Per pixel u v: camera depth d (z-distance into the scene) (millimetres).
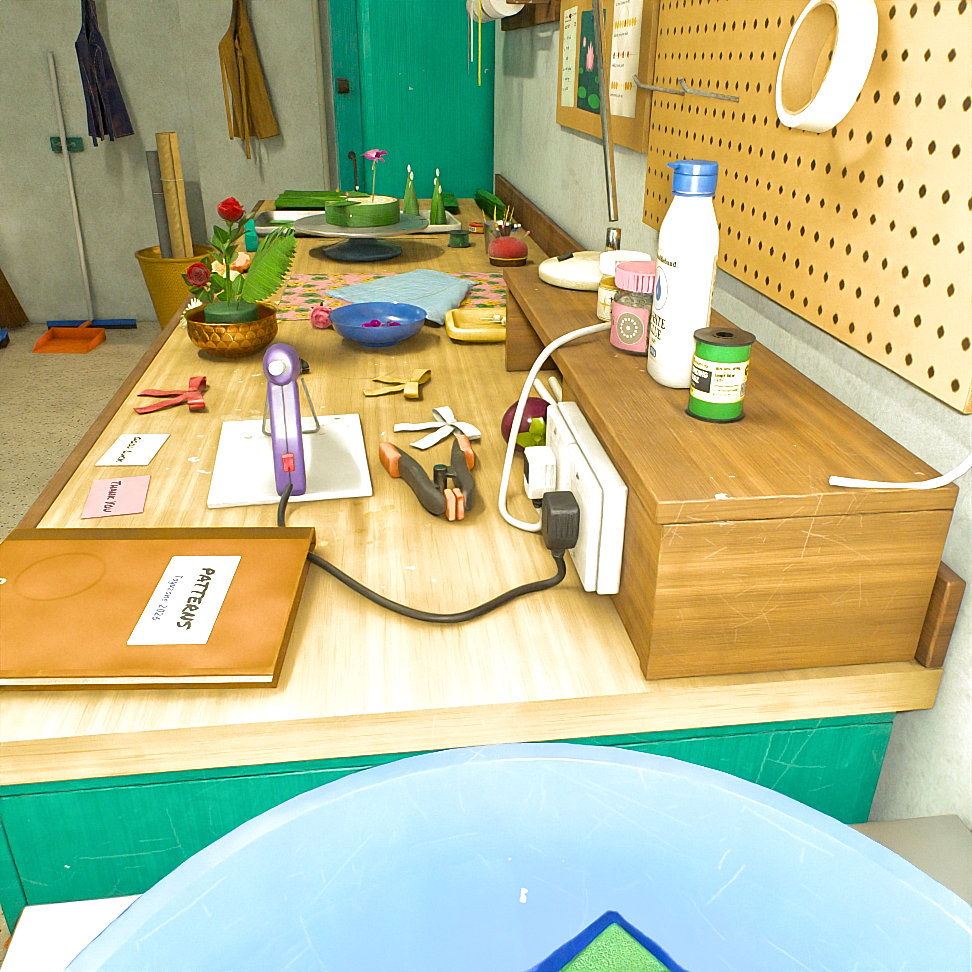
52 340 4159
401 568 710
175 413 1011
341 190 2582
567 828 423
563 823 423
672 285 673
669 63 1028
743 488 543
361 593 656
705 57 918
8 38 3891
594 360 770
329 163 4043
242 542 701
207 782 573
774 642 583
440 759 420
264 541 703
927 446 610
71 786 560
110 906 517
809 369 773
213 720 545
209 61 3890
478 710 563
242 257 1654
